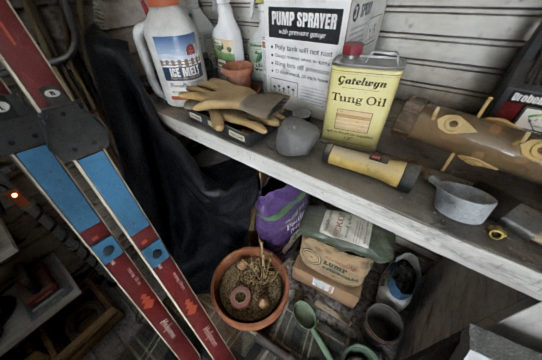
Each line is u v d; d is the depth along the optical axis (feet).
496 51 1.573
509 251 0.972
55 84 1.254
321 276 2.974
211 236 3.550
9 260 2.446
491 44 1.571
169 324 2.263
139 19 2.503
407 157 1.469
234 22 2.222
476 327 1.247
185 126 1.981
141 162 2.436
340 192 1.307
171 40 1.788
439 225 1.084
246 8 2.512
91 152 1.375
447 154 1.471
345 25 1.392
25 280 2.136
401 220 1.160
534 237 0.972
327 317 2.945
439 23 1.666
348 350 2.416
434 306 2.237
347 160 1.328
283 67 1.830
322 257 2.710
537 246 0.982
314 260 2.836
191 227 3.276
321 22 1.468
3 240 1.836
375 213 1.237
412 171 1.160
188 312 2.005
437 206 1.104
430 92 1.931
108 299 3.105
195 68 1.976
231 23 2.204
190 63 1.926
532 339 1.220
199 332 2.120
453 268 2.236
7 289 2.417
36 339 2.929
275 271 2.623
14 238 2.371
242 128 1.820
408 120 1.344
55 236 2.704
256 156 1.601
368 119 1.397
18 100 1.197
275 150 1.599
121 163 2.432
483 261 1.016
